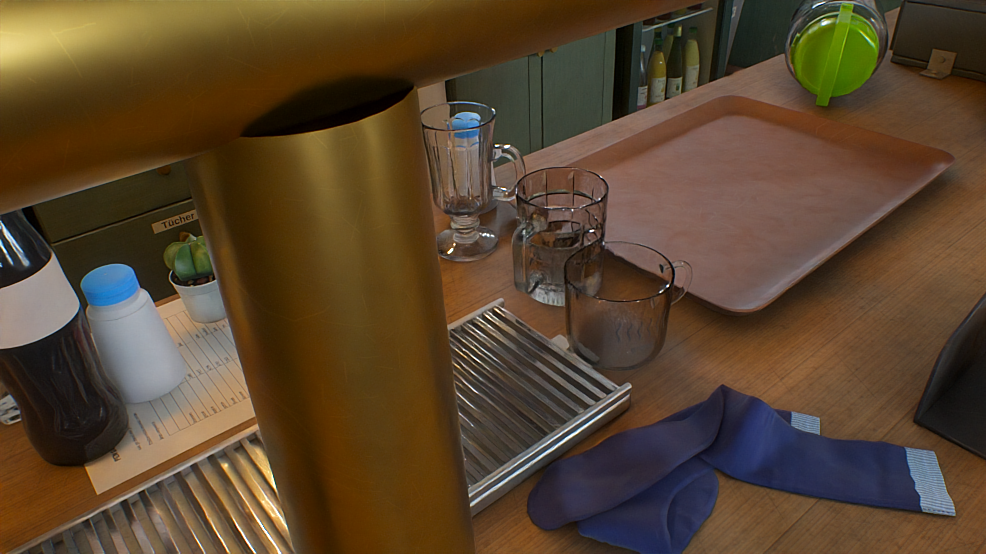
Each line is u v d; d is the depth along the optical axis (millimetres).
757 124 1023
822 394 582
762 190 861
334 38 180
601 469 522
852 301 681
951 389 575
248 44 166
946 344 517
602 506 487
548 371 582
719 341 641
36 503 525
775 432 531
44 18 140
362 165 201
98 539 468
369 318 225
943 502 486
